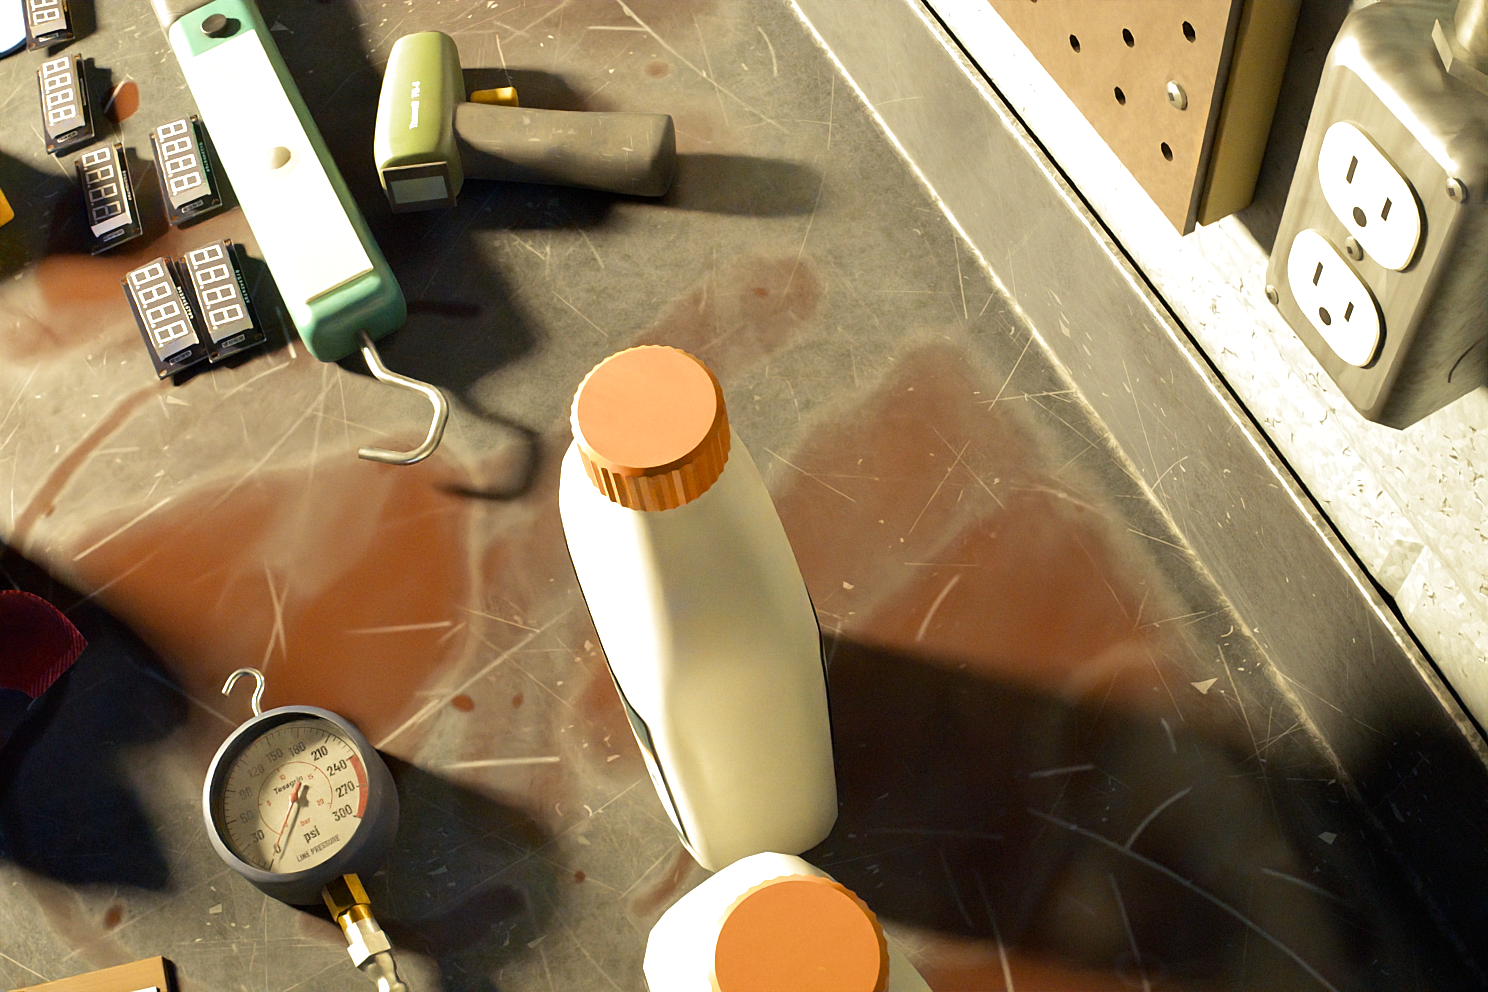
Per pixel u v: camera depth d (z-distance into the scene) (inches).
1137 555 25.45
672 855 23.09
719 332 27.87
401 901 22.74
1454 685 19.93
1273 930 22.18
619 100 30.75
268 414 27.24
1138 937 22.23
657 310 28.15
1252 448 22.00
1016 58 24.36
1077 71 20.50
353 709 24.34
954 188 28.29
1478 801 19.88
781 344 27.71
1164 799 23.31
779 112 30.47
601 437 16.14
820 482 26.27
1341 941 22.04
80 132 30.76
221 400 27.42
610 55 31.39
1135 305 23.57
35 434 27.15
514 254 28.88
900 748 23.87
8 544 25.97
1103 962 22.06
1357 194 14.23
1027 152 24.78
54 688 24.53
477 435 26.91
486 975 22.15
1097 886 22.65
